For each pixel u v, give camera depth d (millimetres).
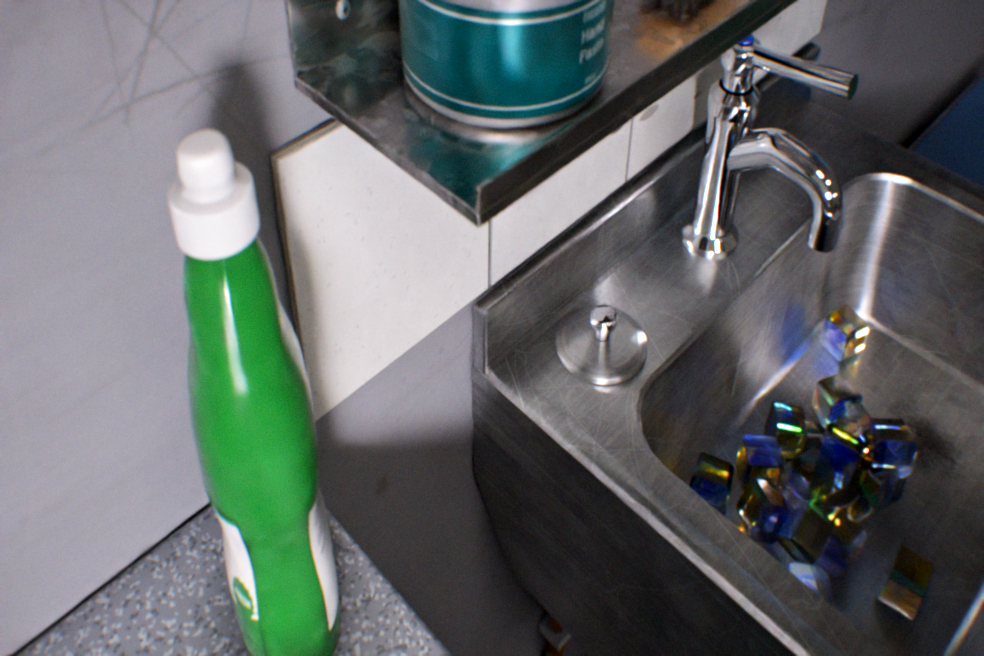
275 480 346
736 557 533
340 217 474
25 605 431
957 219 768
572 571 647
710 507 556
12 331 370
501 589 833
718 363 705
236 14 389
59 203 363
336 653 435
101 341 404
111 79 358
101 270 389
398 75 421
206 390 334
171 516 480
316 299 485
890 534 696
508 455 651
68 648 436
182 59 378
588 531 609
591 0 372
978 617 638
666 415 666
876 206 806
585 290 687
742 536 542
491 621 845
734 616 521
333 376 522
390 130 390
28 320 373
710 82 724
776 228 741
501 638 879
